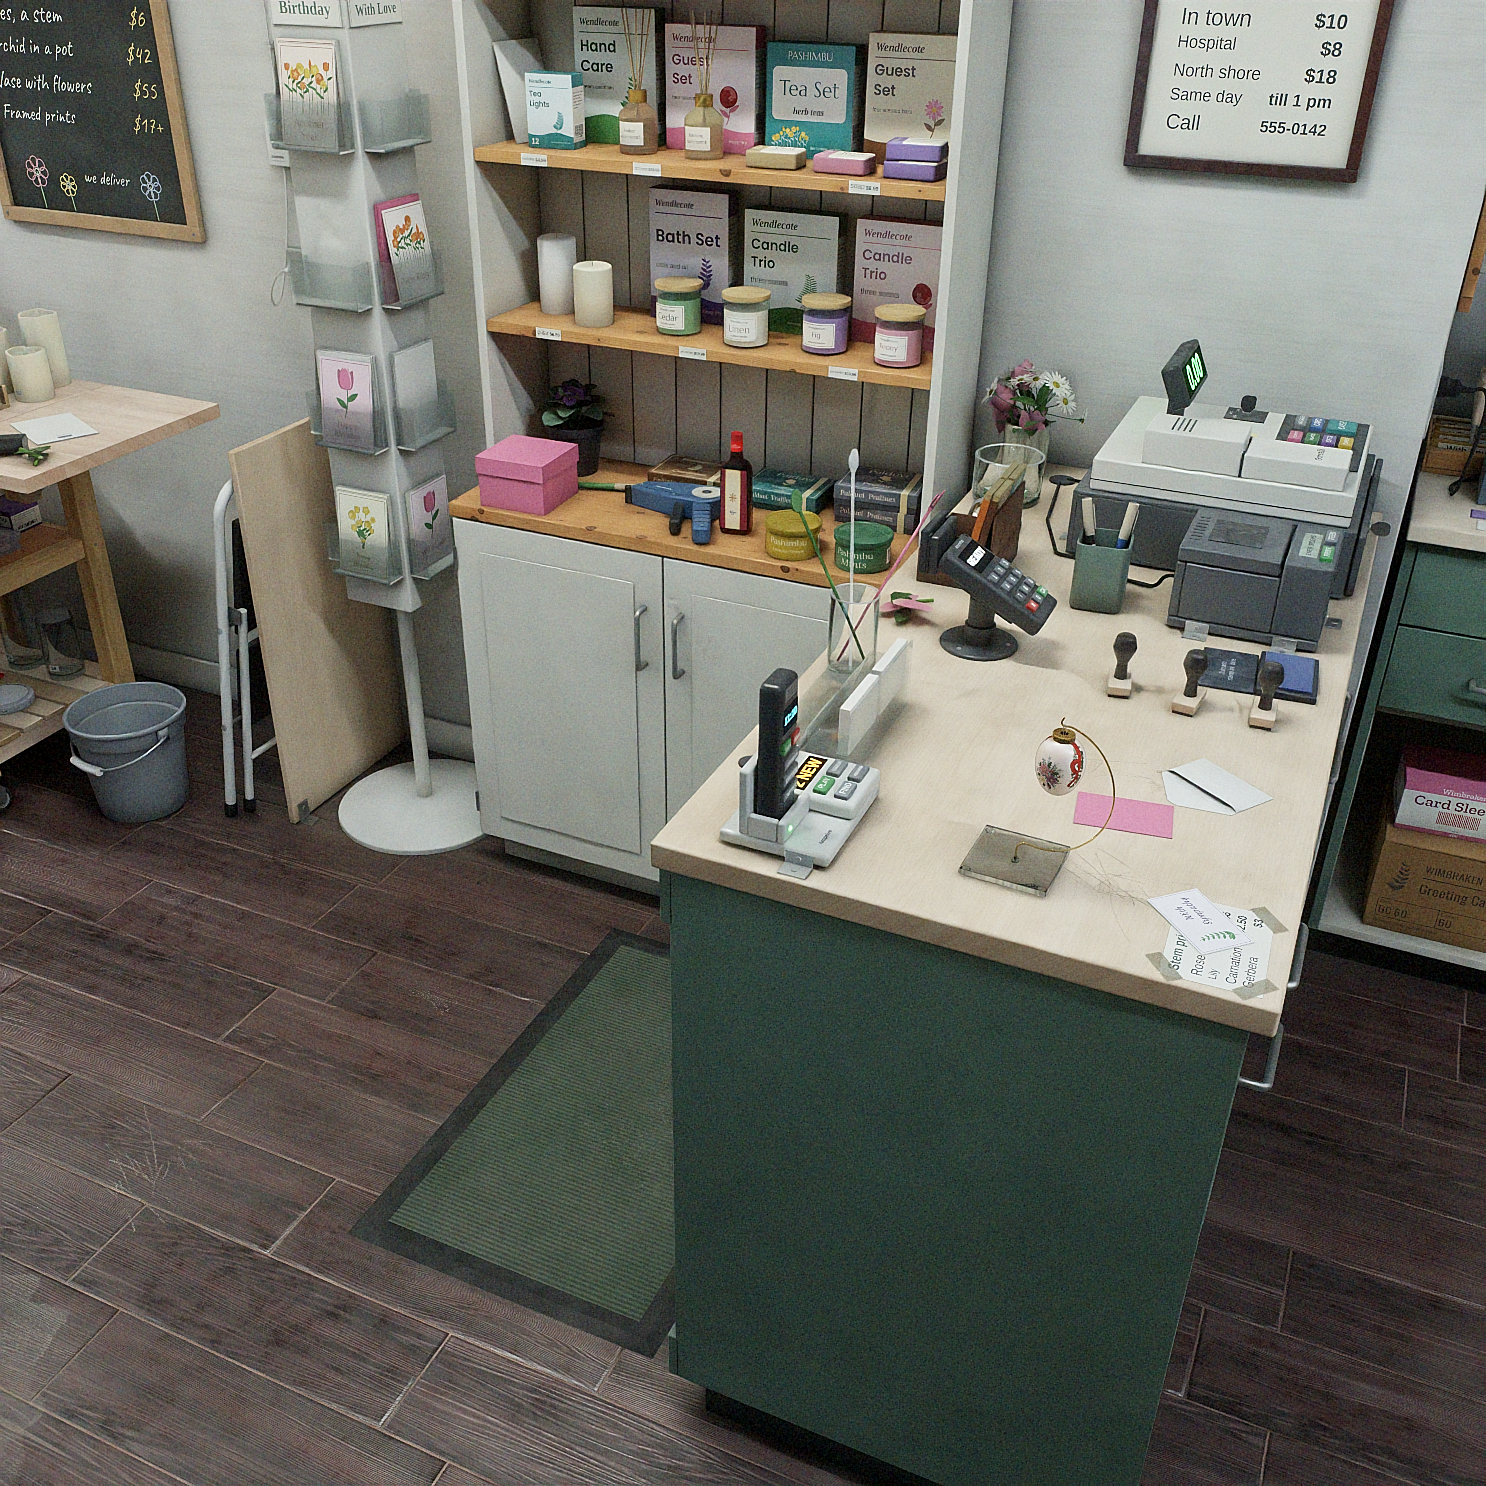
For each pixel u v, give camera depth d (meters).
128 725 3.284
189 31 2.856
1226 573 1.879
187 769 3.388
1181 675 1.828
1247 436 2.025
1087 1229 1.494
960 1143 1.514
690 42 2.378
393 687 3.409
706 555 2.478
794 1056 1.557
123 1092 2.480
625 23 2.408
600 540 2.556
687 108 2.430
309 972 2.756
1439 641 2.419
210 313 3.157
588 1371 2.018
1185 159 2.204
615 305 2.704
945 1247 1.593
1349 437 2.171
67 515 3.233
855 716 1.585
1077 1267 1.524
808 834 1.480
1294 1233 2.235
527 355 2.756
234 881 3.007
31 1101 2.458
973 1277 1.596
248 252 3.040
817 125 2.355
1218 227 2.245
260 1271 2.159
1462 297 2.171
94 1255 2.185
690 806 1.558
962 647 1.878
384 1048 2.577
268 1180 2.312
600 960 2.787
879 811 1.552
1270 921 1.390
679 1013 1.601
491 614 2.735
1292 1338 2.074
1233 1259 2.192
